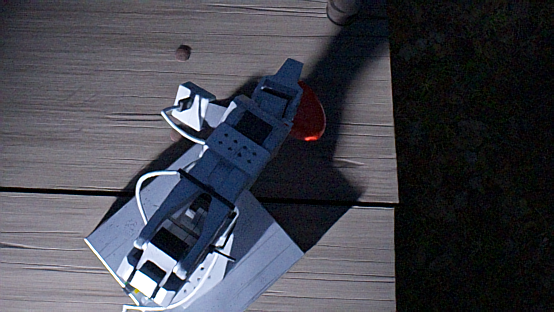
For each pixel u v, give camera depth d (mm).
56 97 1094
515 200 1810
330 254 1029
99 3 1133
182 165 1048
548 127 1856
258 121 856
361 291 1015
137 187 858
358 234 1036
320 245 1032
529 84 1887
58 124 1083
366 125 1077
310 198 1050
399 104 1876
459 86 1889
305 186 1054
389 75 1096
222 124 845
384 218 1041
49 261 1031
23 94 1096
